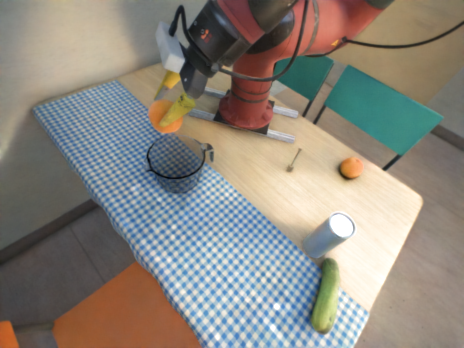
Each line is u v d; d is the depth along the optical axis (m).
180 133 0.774
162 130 0.449
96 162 0.663
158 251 0.538
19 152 0.854
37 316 1.017
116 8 0.782
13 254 1.130
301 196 0.683
